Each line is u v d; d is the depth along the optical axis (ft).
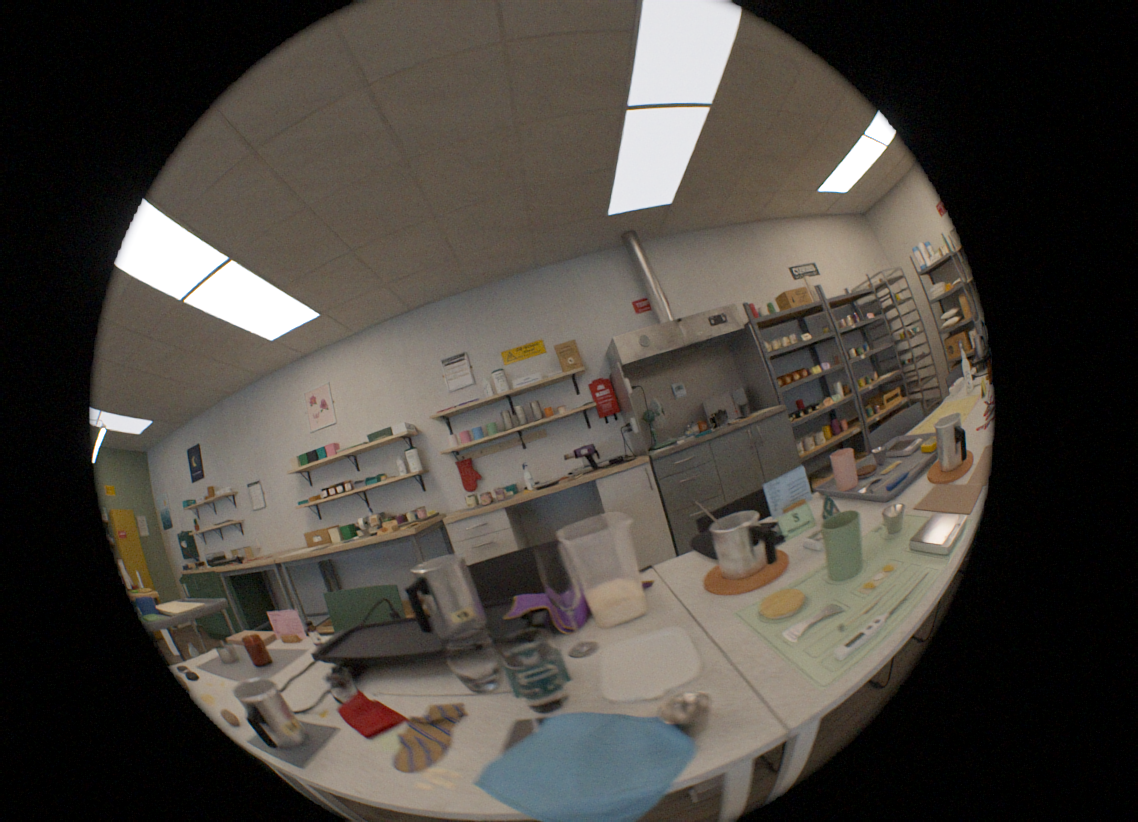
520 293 11.525
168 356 7.135
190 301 5.902
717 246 11.442
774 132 6.394
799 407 10.237
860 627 1.070
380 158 5.289
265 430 11.497
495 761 1.083
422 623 2.240
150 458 11.765
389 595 4.418
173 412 10.253
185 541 10.797
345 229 6.766
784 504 2.992
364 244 7.539
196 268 5.150
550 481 9.277
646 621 2.206
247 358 9.891
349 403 11.428
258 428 11.520
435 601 2.376
